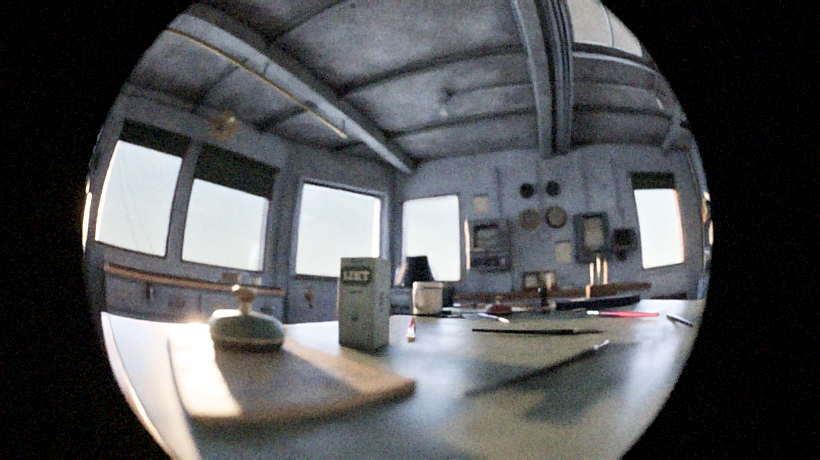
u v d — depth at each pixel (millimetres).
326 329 412
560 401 108
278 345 208
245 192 2231
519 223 2623
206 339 197
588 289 887
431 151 2965
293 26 1235
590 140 2313
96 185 930
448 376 181
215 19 877
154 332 181
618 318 360
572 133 2270
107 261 1094
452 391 148
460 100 2056
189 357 134
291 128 2468
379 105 2174
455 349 279
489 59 1486
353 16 1225
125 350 98
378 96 2052
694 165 1427
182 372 104
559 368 157
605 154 2275
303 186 2696
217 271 1994
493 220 2559
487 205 2793
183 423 61
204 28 877
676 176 1755
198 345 170
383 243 3040
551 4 814
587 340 245
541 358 206
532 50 1226
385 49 1531
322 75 1767
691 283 1498
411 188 3206
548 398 116
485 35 1327
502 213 2714
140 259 1403
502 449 74
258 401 99
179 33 697
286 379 139
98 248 999
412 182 3214
